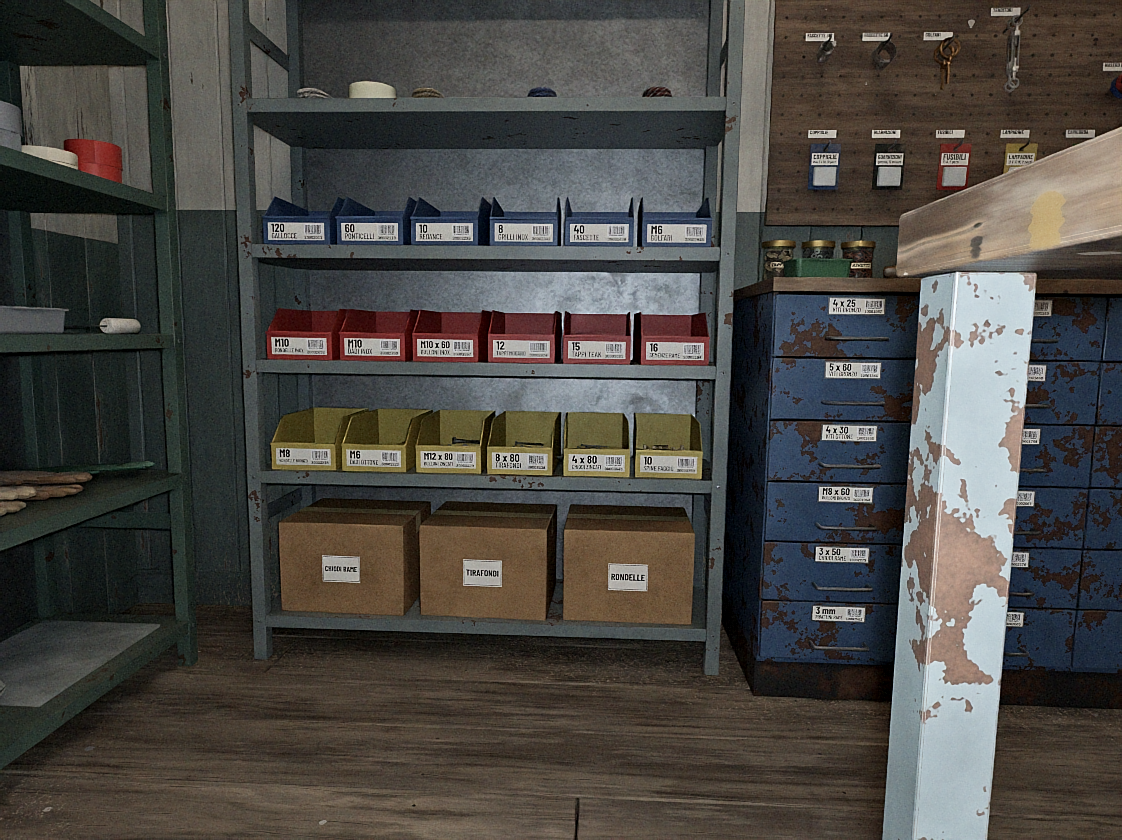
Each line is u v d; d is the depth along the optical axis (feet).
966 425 1.203
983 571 1.231
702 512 6.972
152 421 7.273
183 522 5.947
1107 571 5.323
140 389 7.251
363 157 6.835
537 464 5.993
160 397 7.239
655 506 7.085
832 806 4.386
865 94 6.469
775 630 5.504
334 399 7.124
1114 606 5.351
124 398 7.204
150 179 6.989
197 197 6.986
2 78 5.596
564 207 6.795
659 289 6.839
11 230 5.733
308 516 6.395
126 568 7.282
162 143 5.592
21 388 5.882
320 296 7.011
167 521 6.056
